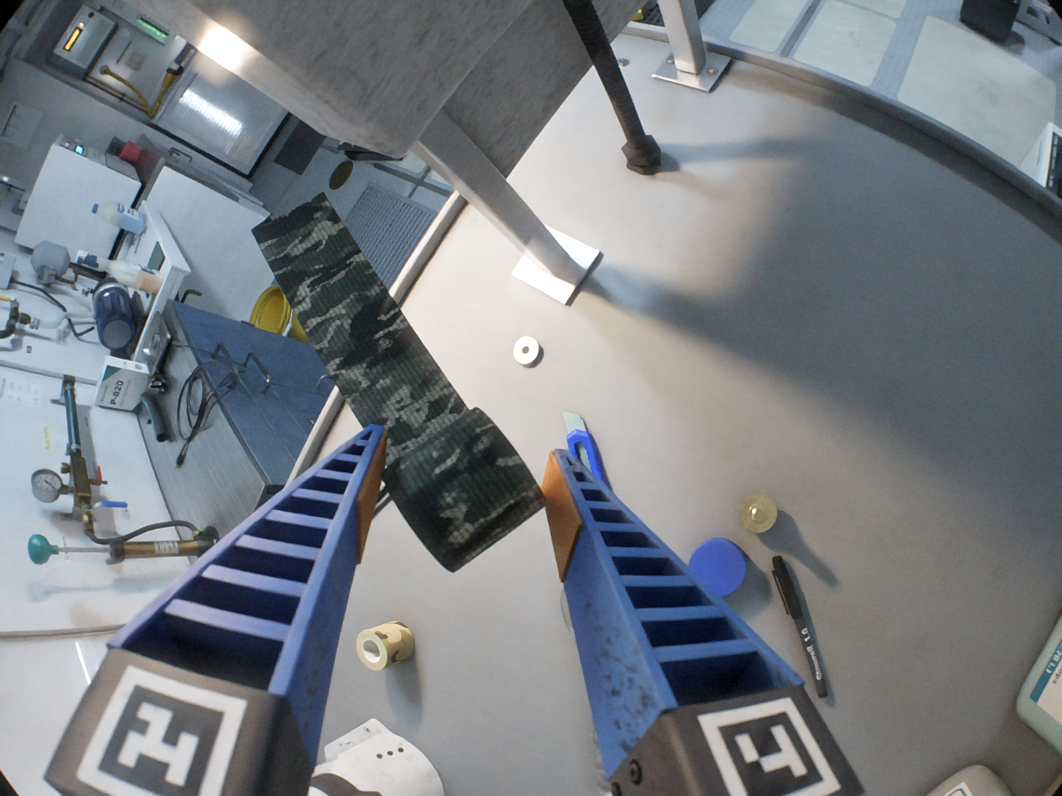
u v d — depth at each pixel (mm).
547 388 480
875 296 354
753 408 391
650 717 56
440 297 560
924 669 279
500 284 526
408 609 511
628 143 439
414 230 1797
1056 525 239
